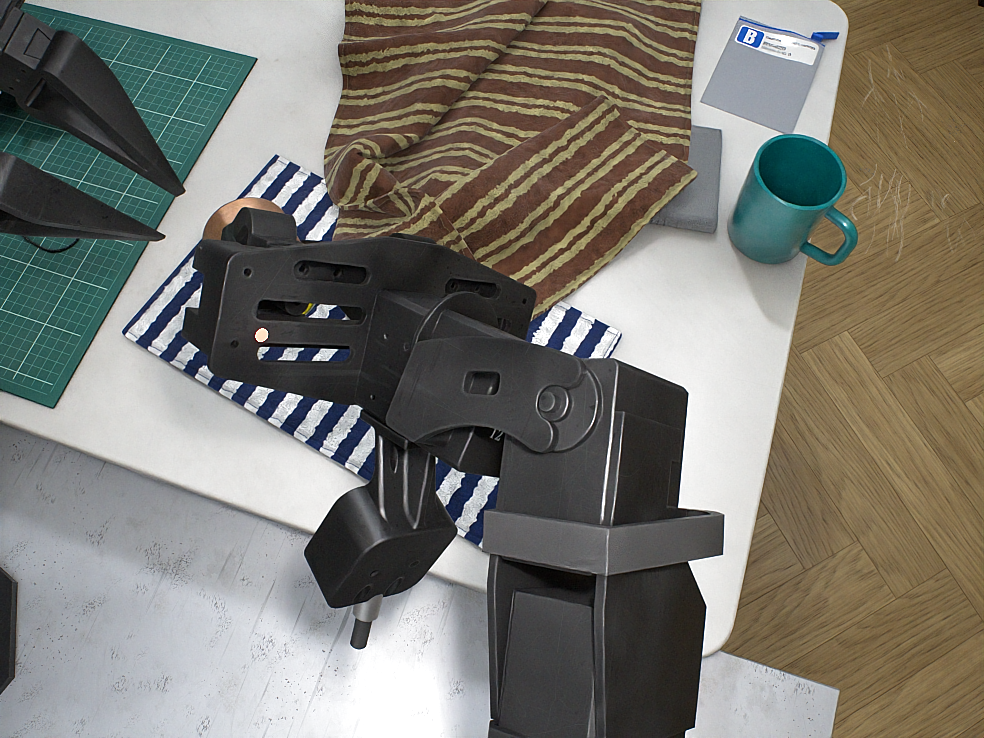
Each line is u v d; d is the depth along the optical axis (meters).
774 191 0.734
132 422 0.661
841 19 0.848
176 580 0.700
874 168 1.675
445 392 0.241
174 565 0.705
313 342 0.277
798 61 0.816
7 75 0.301
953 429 1.443
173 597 0.694
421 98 0.748
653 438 0.219
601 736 0.201
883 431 1.441
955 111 1.741
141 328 0.691
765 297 0.711
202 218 0.741
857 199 1.642
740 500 0.638
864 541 1.361
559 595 0.226
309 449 0.653
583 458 0.211
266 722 0.655
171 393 0.671
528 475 0.221
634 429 0.211
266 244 0.281
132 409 0.665
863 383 1.478
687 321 0.701
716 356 0.688
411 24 0.808
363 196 0.718
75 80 0.296
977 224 1.621
